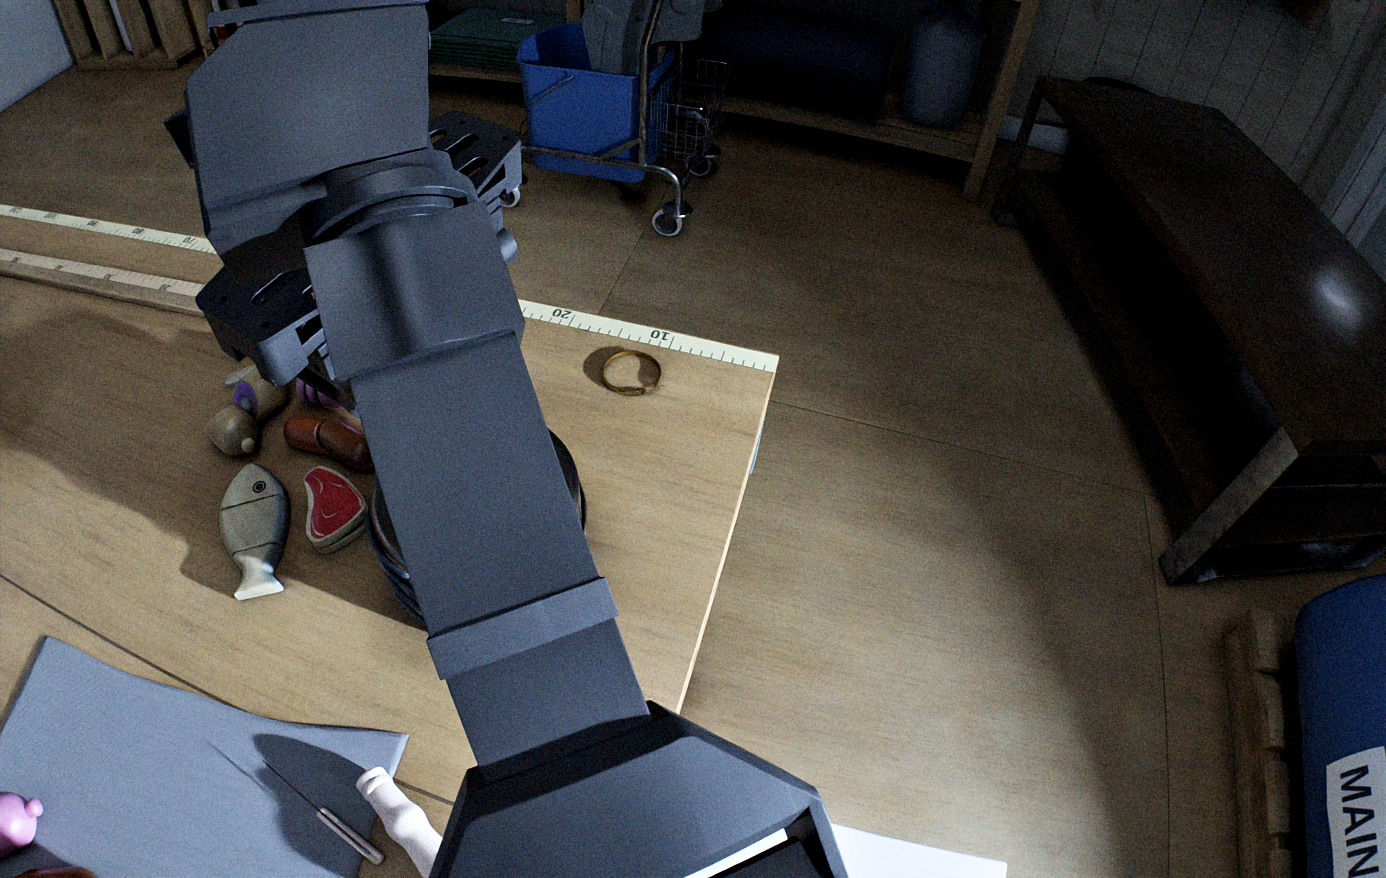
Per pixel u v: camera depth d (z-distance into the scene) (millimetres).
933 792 993
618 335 707
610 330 712
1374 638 766
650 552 555
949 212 1983
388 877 396
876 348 1605
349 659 490
